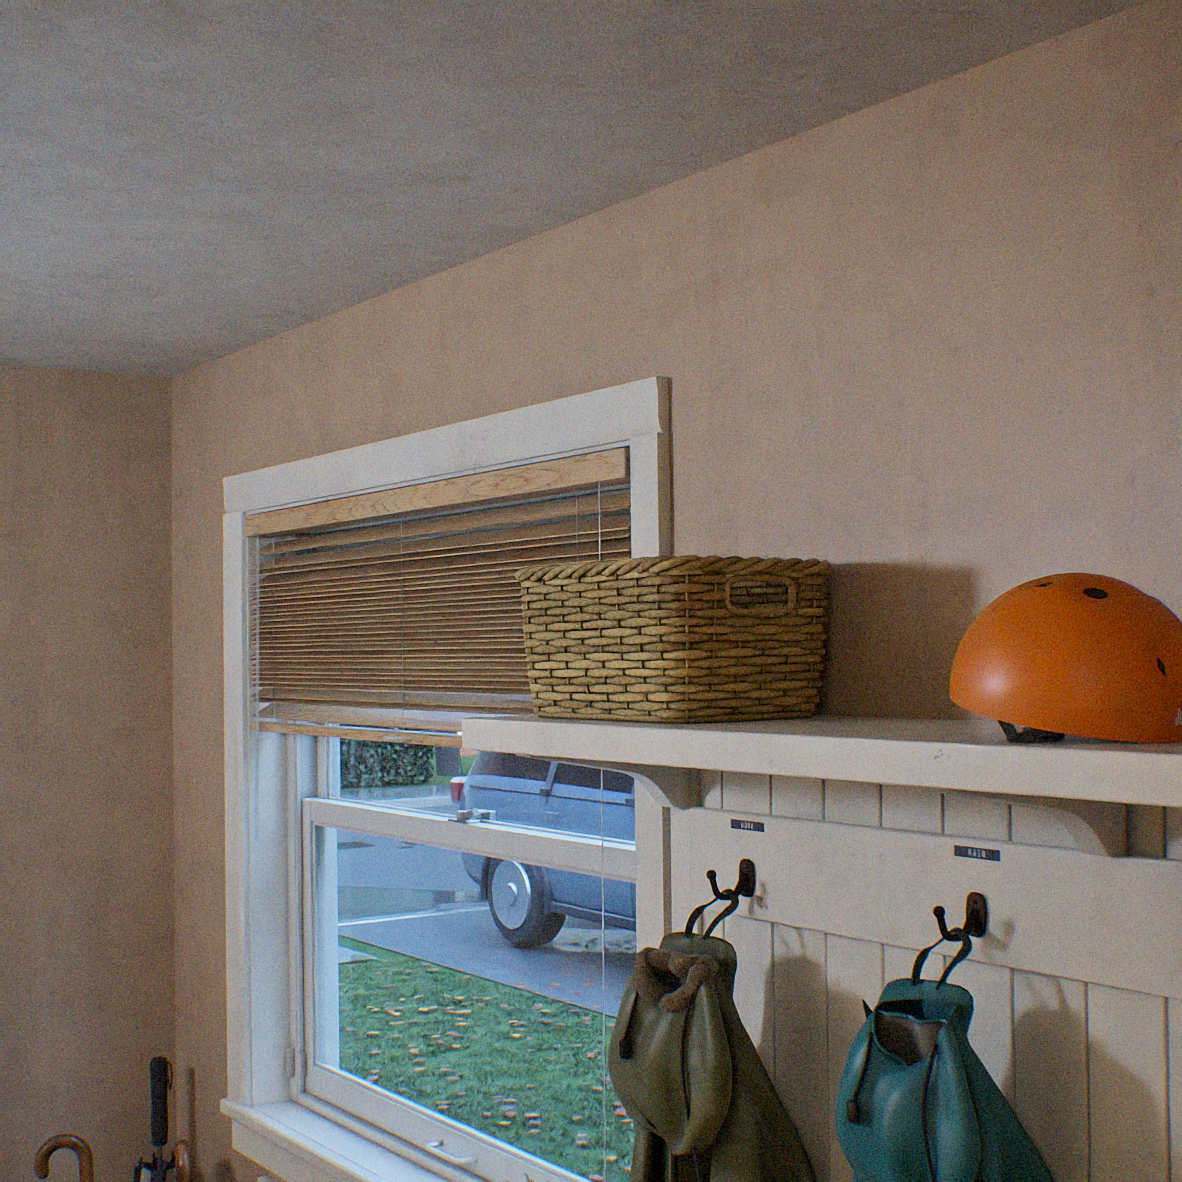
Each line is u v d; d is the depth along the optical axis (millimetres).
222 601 3316
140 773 3490
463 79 1723
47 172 2030
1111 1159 1537
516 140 1933
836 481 1868
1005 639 1311
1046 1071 1601
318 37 1598
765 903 1914
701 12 1547
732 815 1964
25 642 3366
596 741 1706
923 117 1761
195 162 2001
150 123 1849
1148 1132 1504
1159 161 1517
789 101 1805
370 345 2800
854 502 1844
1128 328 1545
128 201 2168
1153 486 1522
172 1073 3361
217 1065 3324
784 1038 1913
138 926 3476
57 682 3399
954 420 1723
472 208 2230
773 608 1756
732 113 1844
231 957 3224
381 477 2730
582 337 2283
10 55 1629
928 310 1754
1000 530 1671
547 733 1781
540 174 2074
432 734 2633
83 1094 3399
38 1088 3348
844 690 1855
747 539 1994
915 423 1769
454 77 1716
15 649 3354
